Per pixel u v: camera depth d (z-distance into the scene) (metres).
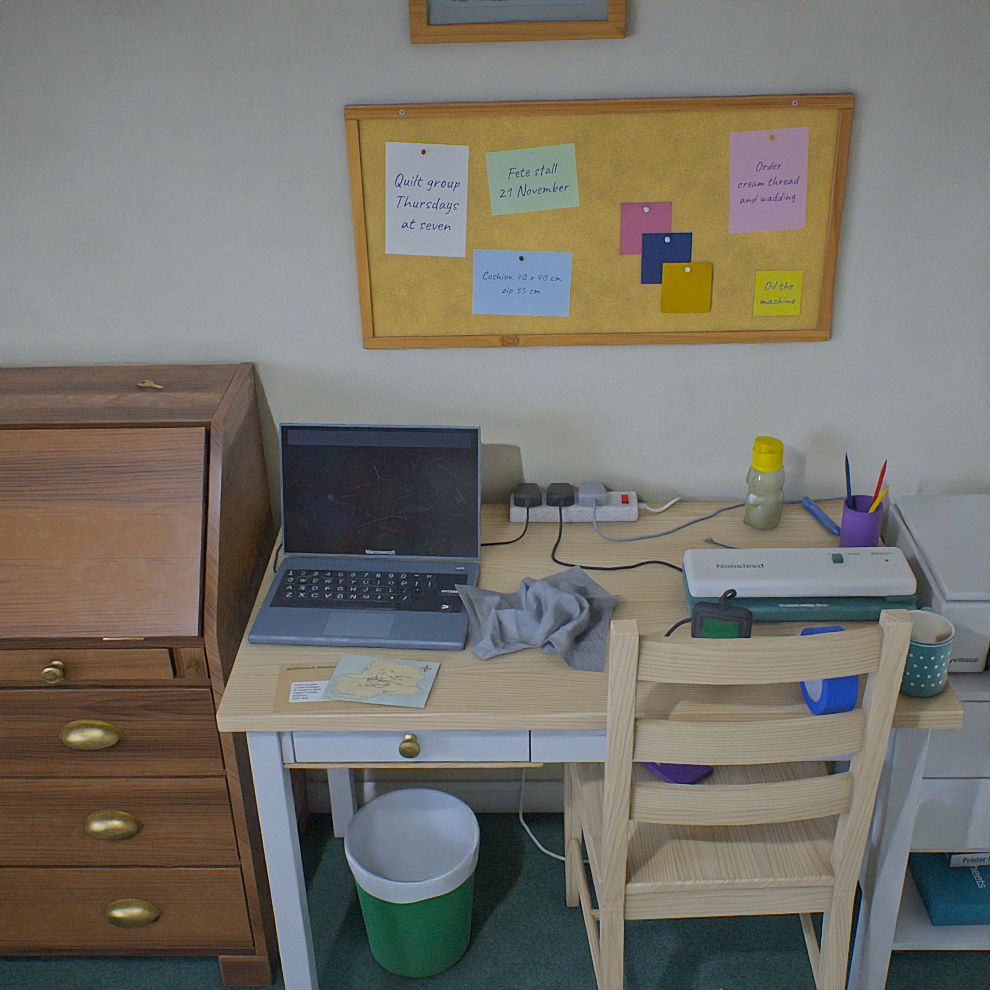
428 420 2.203
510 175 1.979
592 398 2.174
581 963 2.269
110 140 1.983
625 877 1.813
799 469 2.229
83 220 2.046
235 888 2.127
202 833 2.069
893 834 1.856
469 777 2.592
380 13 1.881
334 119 1.958
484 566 2.070
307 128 1.966
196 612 1.865
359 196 1.997
